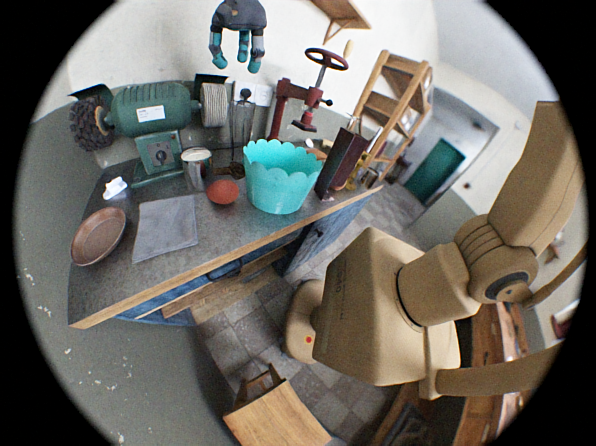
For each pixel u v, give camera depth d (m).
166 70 0.197
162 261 0.179
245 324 0.734
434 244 1.743
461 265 0.142
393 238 0.358
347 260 0.396
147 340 0.220
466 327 0.732
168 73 0.208
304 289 0.758
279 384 0.321
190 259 0.202
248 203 0.330
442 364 0.137
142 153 0.213
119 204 0.195
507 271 0.072
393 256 0.307
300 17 0.243
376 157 0.970
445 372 0.114
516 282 0.062
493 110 0.563
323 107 0.692
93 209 0.153
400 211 2.591
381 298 0.222
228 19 0.074
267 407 0.256
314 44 0.363
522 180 0.055
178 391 0.188
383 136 0.774
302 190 0.295
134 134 0.180
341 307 0.313
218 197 0.266
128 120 0.145
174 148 0.268
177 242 0.204
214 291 0.462
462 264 0.142
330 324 0.320
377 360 0.147
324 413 0.464
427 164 3.320
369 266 0.281
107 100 0.110
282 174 0.243
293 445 0.171
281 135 0.696
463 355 0.547
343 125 0.919
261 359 0.625
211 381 0.373
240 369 0.553
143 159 0.224
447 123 2.273
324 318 0.367
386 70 0.587
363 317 0.224
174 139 0.252
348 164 0.340
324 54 0.225
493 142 0.722
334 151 0.338
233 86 0.367
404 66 0.497
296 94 0.382
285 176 0.247
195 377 0.306
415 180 3.794
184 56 0.199
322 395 0.545
